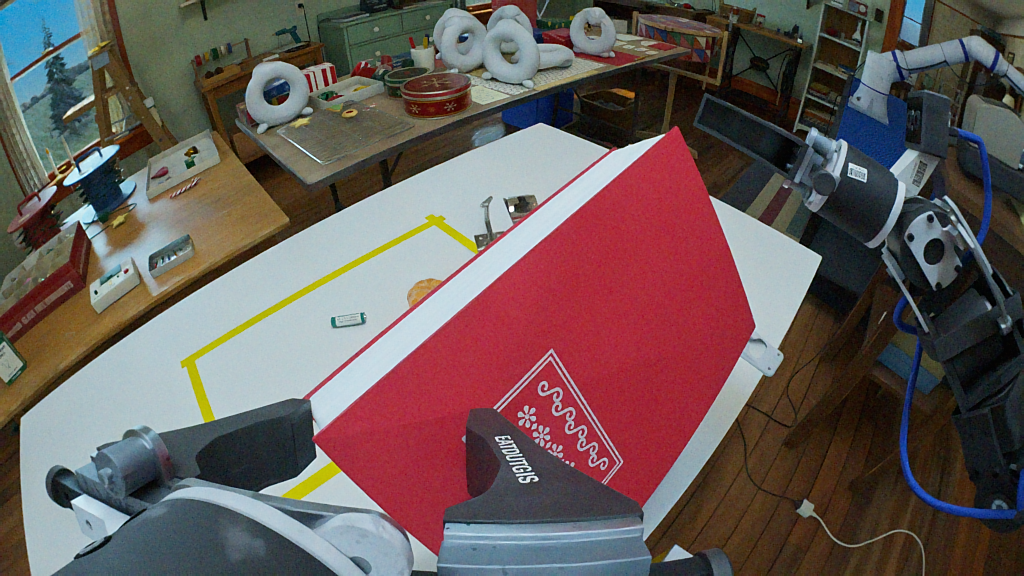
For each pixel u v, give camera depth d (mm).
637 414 203
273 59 2068
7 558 566
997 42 2728
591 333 187
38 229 736
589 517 79
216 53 2009
